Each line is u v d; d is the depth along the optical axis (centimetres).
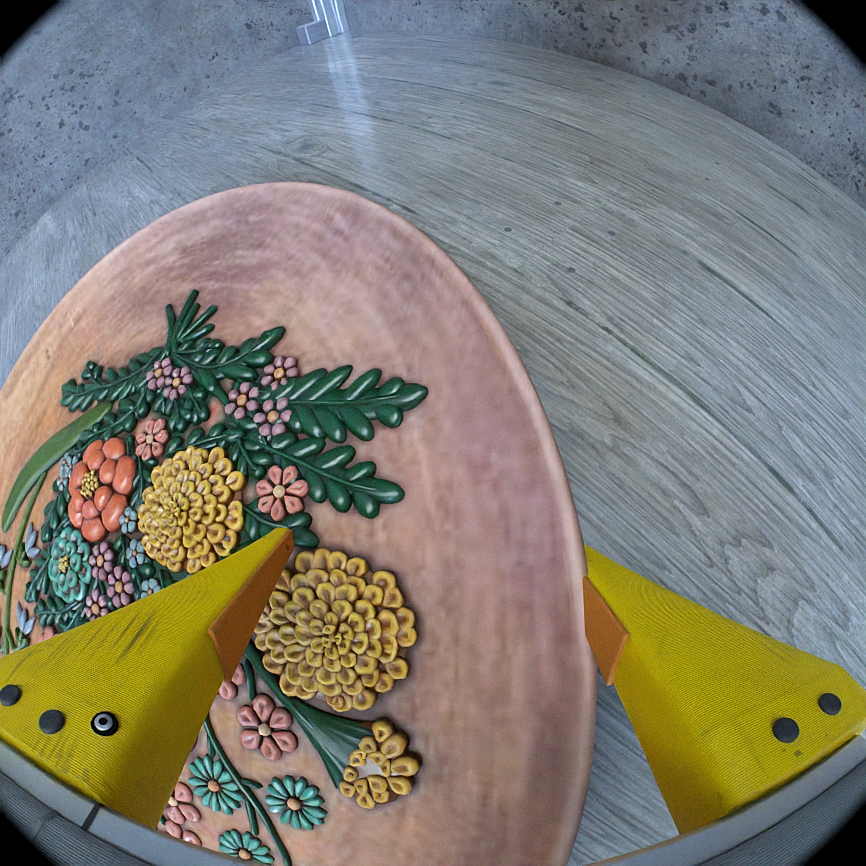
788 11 9.2
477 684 8.6
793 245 15.5
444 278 12.1
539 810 6.4
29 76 18.2
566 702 7.3
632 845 7.1
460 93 24.8
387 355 12.9
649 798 7.8
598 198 17.6
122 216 25.0
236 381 13.8
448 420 11.3
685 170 18.5
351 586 10.2
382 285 13.5
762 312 14.0
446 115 23.0
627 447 12.5
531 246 16.5
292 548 10.5
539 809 6.4
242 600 7.1
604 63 27.3
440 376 11.8
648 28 20.6
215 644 5.9
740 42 15.3
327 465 12.0
